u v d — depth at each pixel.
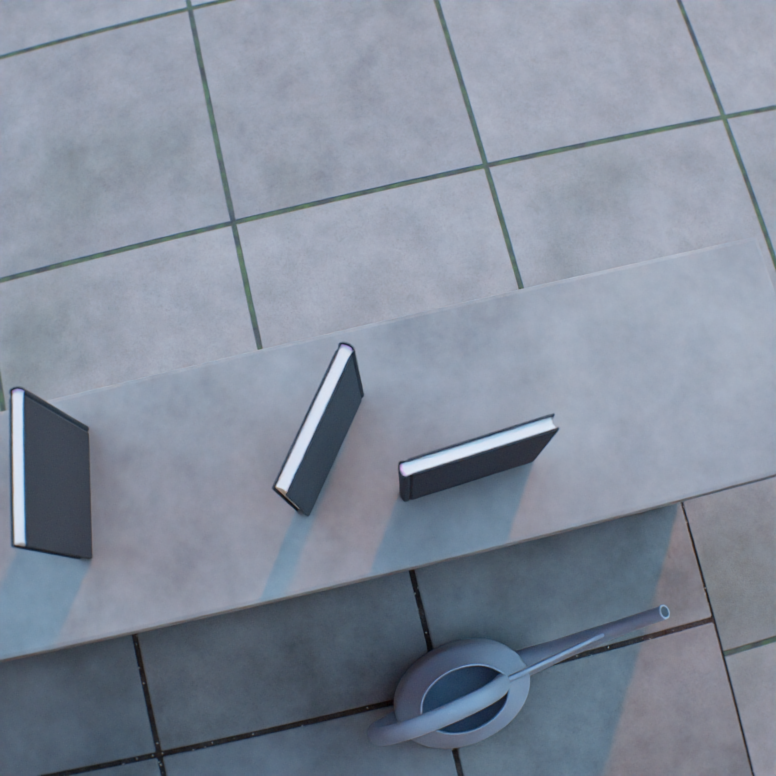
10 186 1.822
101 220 1.803
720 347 1.154
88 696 1.626
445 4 1.886
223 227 1.796
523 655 1.547
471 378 1.151
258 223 1.796
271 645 1.640
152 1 1.900
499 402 1.144
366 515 1.120
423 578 1.660
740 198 1.793
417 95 1.845
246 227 1.795
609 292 1.170
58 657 1.640
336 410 0.995
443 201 1.799
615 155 1.814
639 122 1.827
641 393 1.144
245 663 1.635
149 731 1.613
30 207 1.812
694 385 1.145
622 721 1.604
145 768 1.600
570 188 1.801
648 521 1.673
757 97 1.837
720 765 1.585
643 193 1.797
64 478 1.042
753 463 1.125
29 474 0.940
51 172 1.826
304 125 1.836
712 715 1.603
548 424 0.936
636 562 1.659
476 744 1.601
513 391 1.147
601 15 1.877
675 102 1.836
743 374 1.147
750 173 1.803
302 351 1.161
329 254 1.781
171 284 1.775
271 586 1.105
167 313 1.763
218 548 1.115
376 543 1.113
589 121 1.829
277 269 1.777
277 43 1.874
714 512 1.674
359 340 1.162
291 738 1.608
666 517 1.674
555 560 1.662
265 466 1.133
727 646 1.627
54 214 1.808
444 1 1.888
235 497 1.126
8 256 1.792
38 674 1.635
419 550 1.111
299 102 1.846
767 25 1.870
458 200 1.799
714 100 1.836
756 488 1.681
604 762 1.591
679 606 1.642
